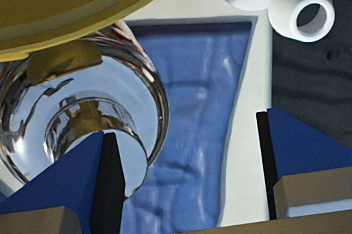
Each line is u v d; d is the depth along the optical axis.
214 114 0.744
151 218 0.773
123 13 0.416
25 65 0.489
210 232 0.124
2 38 0.415
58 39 0.412
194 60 0.719
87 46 0.491
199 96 0.735
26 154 0.496
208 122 0.746
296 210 0.133
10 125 0.490
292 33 0.525
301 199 0.135
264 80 0.754
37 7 0.426
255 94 0.757
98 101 0.490
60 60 0.485
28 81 0.485
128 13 0.416
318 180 0.139
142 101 0.503
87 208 0.156
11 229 0.137
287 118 0.176
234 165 0.783
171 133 0.741
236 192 0.796
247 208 0.808
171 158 0.754
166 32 0.700
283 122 0.174
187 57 0.716
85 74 0.487
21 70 0.488
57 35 0.414
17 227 0.138
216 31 0.711
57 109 0.488
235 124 0.764
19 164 0.501
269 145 0.171
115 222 0.169
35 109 0.486
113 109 0.488
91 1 0.422
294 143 0.163
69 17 0.421
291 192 0.137
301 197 0.135
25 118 0.488
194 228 0.792
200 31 0.708
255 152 0.783
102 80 0.490
